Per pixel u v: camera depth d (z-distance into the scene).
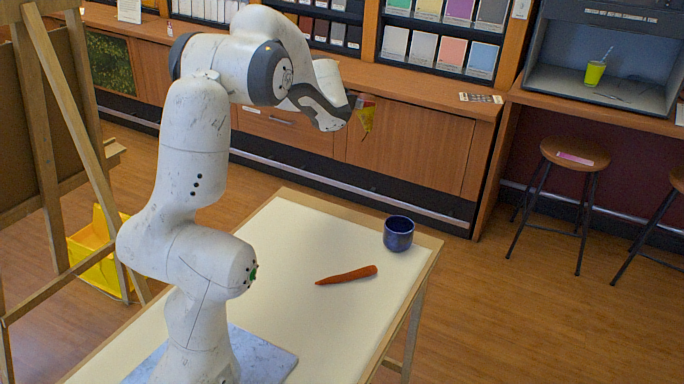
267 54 0.798
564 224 3.038
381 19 2.796
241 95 0.824
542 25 2.348
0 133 1.382
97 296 2.409
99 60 3.560
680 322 2.422
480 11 2.558
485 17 2.558
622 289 2.594
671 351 2.276
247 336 1.153
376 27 2.806
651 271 2.718
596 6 2.067
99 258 1.967
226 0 3.251
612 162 2.778
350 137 2.874
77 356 2.126
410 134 2.684
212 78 0.798
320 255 1.415
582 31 2.482
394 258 1.417
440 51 2.748
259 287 1.303
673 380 2.148
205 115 0.766
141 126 3.747
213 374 0.968
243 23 0.875
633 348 2.281
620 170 2.778
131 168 3.360
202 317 0.886
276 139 3.144
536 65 2.597
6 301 2.361
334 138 2.932
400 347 2.233
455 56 2.721
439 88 2.646
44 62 1.272
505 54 2.552
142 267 0.847
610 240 2.927
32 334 2.211
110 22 3.365
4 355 1.771
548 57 2.612
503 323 2.372
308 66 1.009
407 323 2.349
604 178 2.840
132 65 3.428
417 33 2.781
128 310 2.345
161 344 1.125
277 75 0.806
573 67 2.579
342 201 3.143
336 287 1.314
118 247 0.859
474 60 2.691
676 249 2.840
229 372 1.004
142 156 3.493
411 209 2.858
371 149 2.847
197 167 0.781
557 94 2.308
